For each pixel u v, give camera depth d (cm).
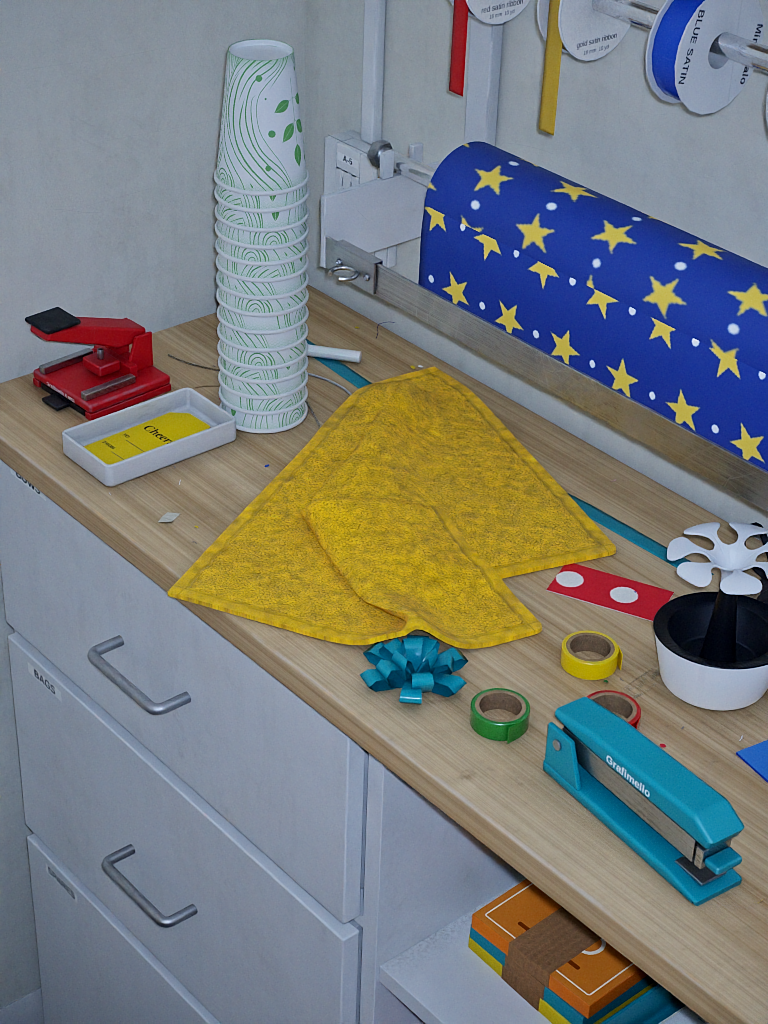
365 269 153.5
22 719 185.5
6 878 204.0
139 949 182.5
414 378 174.0
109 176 172.2
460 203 148.5
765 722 133.3
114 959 187.8
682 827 117.1
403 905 148.7
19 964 211.5
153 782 166.6
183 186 178.4
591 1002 141.6
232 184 153.6
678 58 124.1
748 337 129.7
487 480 159.0
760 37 128.9
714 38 125.6
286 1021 161.8
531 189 145.0
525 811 124.5
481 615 142.4
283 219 155.0
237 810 155.6
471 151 150.4
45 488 159.6
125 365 169.5
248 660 145.5
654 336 135.9
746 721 133.3
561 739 124.9
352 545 146.2
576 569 148.8
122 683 156.4
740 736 131.9
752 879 119.8
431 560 145.6
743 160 143.2
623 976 144.0
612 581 147.6
